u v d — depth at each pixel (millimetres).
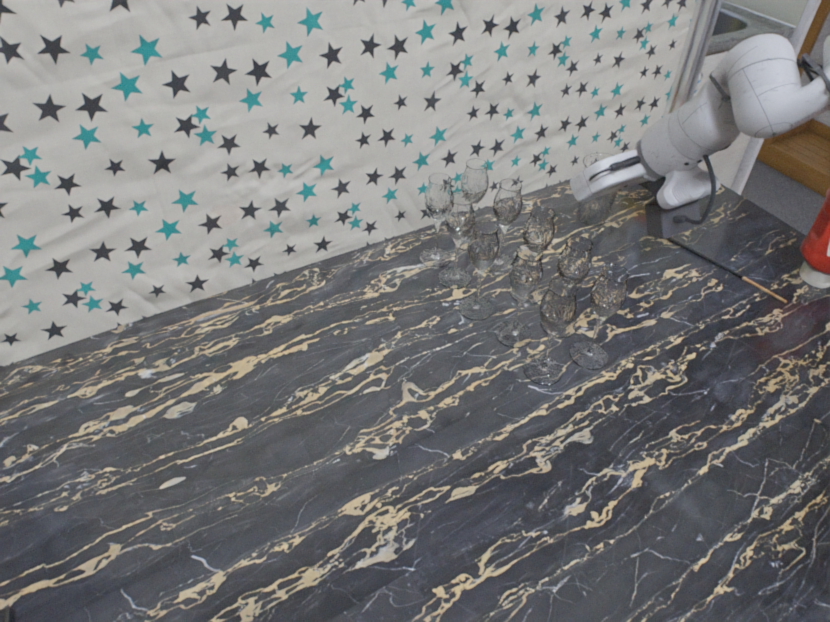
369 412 646
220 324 738
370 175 799
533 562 530
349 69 691
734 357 731
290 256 808
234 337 722
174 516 547
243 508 557
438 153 841
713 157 1494
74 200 608
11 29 491
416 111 778
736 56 594
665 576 524
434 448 615
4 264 604
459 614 494
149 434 613
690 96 1037
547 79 870
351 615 490
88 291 677
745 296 820
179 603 488
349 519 554
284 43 632
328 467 594
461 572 521
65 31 513
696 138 671
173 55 578
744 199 1013
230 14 584
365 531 546
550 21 809
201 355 698
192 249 721
